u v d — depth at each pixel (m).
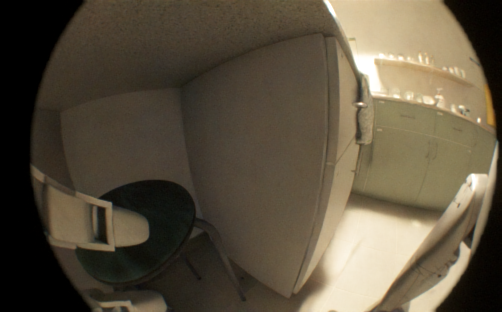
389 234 0.622
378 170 0.941
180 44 0.170
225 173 0.413
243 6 0.105
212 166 0.458
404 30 0.655
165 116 0.514
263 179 0.315
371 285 0.349
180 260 0.577
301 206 0.265
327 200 0.237
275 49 0.218
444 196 0.477
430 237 0.083
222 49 0.228
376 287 0.323
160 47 0.157
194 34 0.151
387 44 0.909
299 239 0.288
